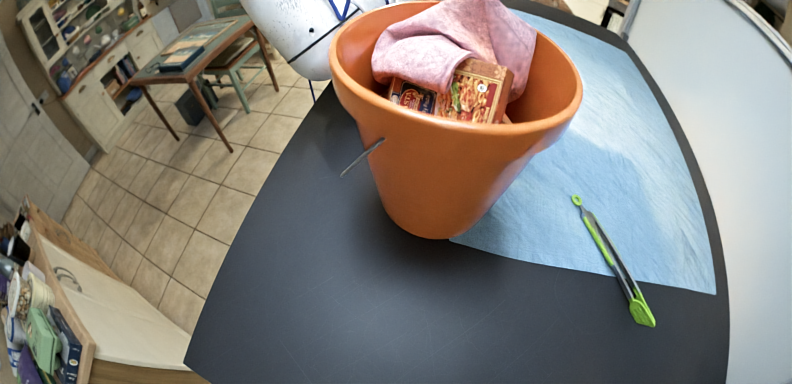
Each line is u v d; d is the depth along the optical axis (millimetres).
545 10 1022
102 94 1567
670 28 581
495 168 234
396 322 366
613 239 412
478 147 190
